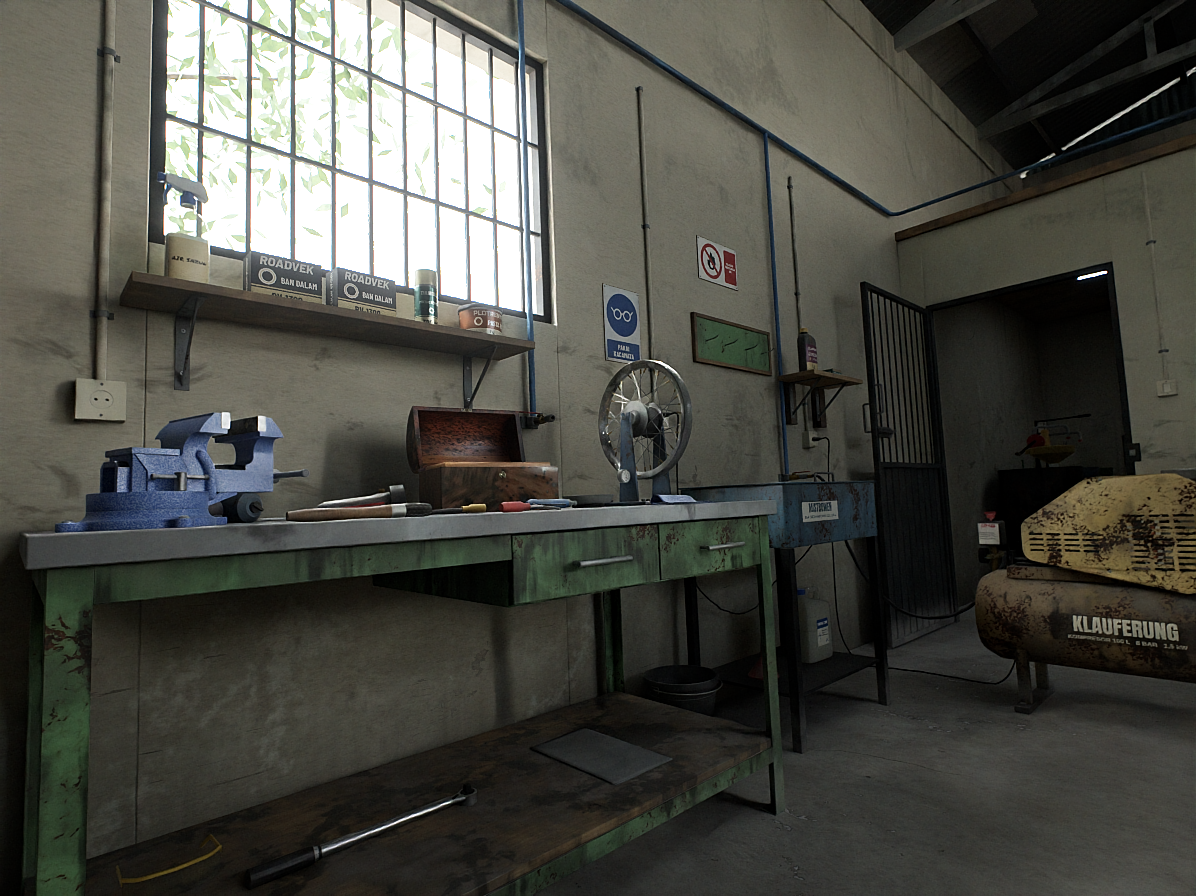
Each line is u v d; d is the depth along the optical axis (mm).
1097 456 6473
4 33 1321
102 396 1345
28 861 1204
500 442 1839
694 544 1591
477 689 1928
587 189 2436
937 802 1761
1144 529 2185
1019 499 5069
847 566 3561
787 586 2182
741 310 3073
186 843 1305
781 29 3597
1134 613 2207
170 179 1403
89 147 1401
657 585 2504
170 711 1409
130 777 1352
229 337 1555
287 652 1580
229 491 1065
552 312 2291
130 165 1449
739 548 1717
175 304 1415
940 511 4128
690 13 3005
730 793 1863
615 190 2543
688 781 1505
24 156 1325
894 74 4716
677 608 2571
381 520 1032
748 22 3359
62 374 1335
